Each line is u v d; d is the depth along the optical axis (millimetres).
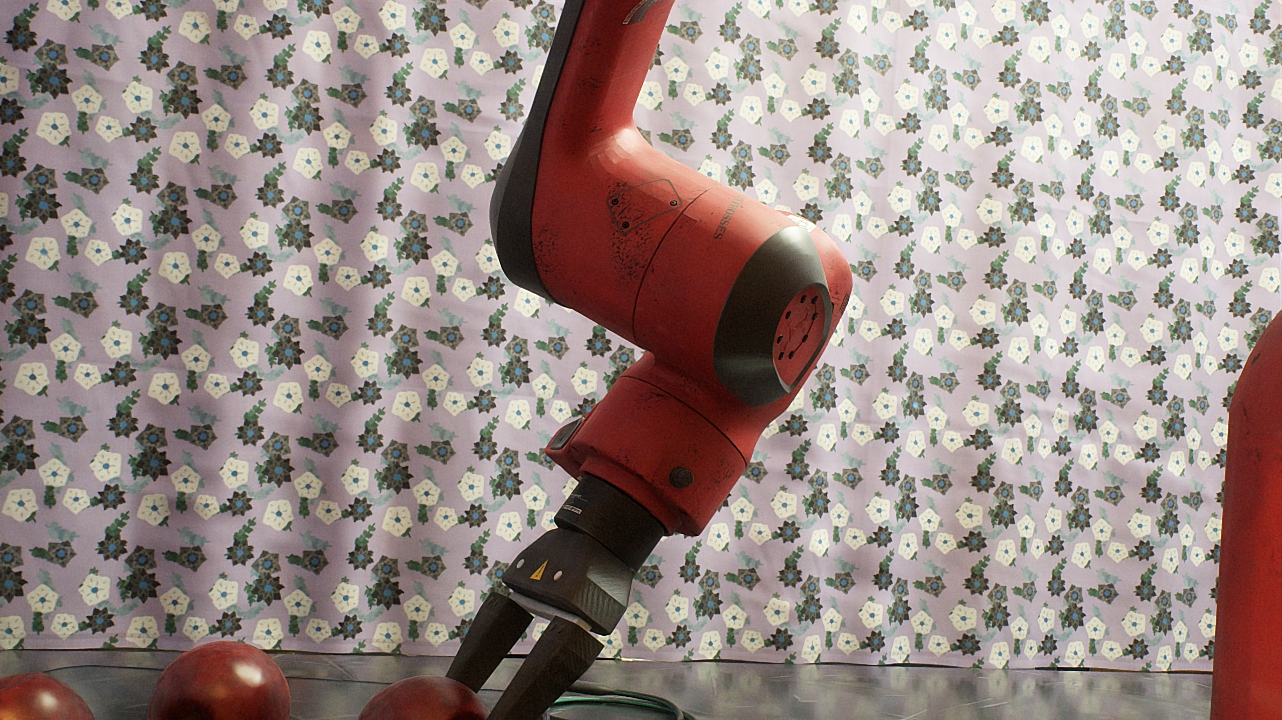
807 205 1471
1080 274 1580
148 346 1283
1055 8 1559
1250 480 223
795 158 1472
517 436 1386
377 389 1338
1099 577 1593
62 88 1251
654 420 816
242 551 1301
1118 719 1296
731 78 1445
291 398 1324
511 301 1378
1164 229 1609
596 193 775
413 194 1354
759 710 1207
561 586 787
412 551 1348
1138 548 1596
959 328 1536
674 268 753
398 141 1345
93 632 1264
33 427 1241
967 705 1304
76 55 1255
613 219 768
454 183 1362
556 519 833
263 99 1305
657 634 1414
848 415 1493
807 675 1394
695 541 1430
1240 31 1650
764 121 1464
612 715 1142
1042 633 1564
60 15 1251
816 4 1478
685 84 1432
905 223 1505
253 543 1307
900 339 1502
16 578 1235
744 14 1452
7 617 1232
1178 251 1612
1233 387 1644
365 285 1332
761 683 1332
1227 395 1644
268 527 1315
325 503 1326
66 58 1252
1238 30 1648
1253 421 223
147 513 1283
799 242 762
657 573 1415
